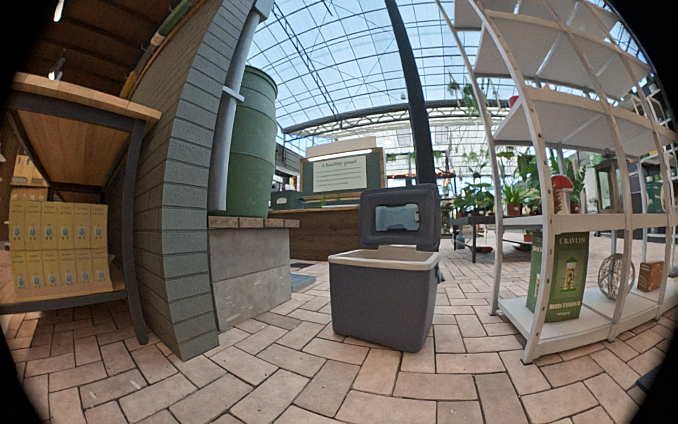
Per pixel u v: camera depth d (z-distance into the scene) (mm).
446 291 1075
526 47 401
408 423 265
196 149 500
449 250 2917
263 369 456
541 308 323
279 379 422
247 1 533
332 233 2295
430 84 5864
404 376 423
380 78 6084
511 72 351
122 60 1405
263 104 885
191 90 444
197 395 299
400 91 6473
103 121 304
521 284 948
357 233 2183
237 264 753
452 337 577
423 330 518
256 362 485
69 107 177
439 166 16745
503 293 878
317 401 351
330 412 317
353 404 340
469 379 353
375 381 417
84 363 189
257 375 426
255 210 906
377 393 373
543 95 308
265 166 926
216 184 608
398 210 793
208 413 256
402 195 796
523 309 523
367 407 327
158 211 422
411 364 473
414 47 4646
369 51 5107
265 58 5510
